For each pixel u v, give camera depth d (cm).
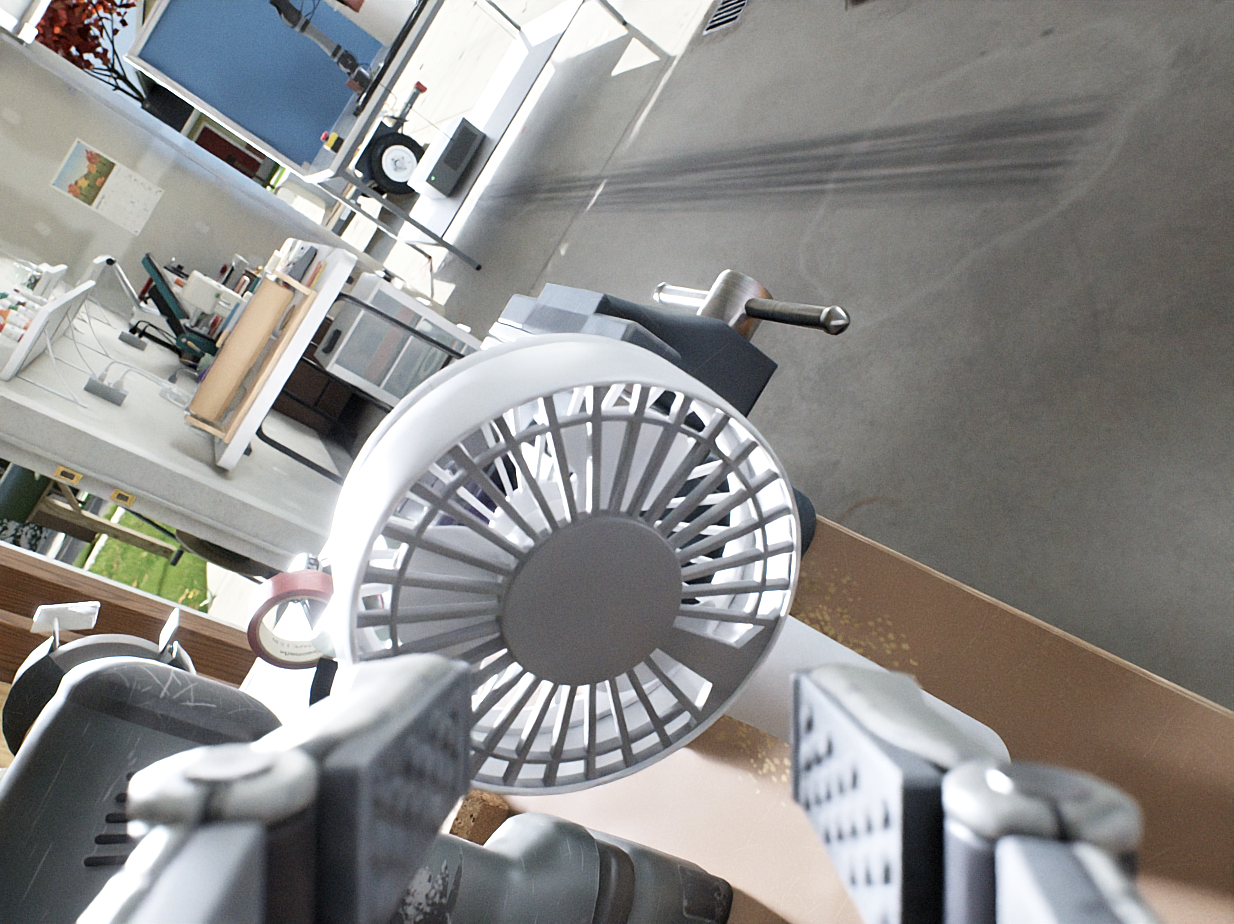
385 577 15.8
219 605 500.0
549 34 412.1
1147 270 127.8
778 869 30.9
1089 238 138.6
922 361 154.6
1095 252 136.5
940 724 7.5
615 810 38.9
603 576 17.4
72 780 20.7
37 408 219.9
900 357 159.4
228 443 253.1
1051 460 125.5
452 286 426.8
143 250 448.7
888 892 6.4
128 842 20.8
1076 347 131.1
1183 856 22.0
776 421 179.1
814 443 166.8
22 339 225.1
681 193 267.6
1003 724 27.1
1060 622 113.5
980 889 5.5
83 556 1413.5
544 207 369.7
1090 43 159.0
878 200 186.9
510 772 18.7
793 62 249.3
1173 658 101.3
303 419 436.4
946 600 30.7
